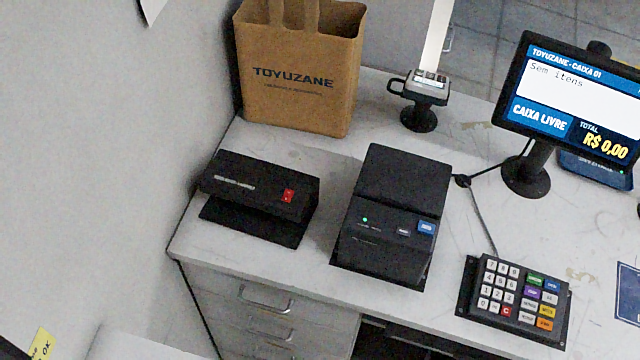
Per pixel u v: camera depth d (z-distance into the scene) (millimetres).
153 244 843
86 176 585
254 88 895
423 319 857
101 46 508
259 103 933
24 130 446
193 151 871
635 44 2445
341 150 966
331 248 898
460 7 2481
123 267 764
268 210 843
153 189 775
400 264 818
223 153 869
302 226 902
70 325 662
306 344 1170
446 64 2314
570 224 922
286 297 962
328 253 894
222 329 1259
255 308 1062
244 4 777
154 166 750
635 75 603
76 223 599
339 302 876
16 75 405
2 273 490
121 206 696
